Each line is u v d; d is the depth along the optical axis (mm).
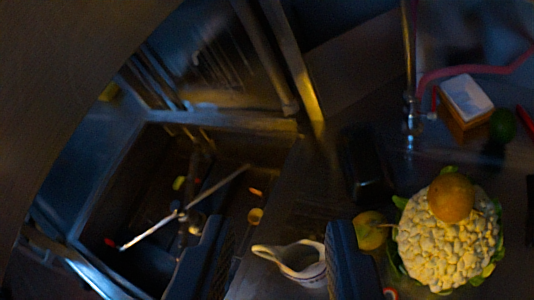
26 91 177
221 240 113
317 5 677
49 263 1426
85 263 705
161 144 1100
